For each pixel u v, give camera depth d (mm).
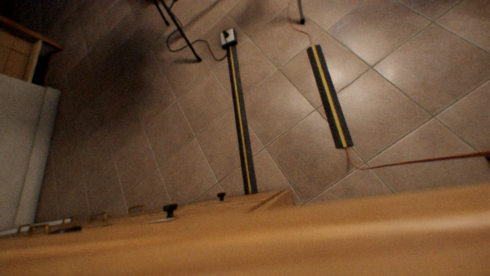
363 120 715
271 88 891
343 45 822
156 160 1030
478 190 52
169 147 1019
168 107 1101
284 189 752
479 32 657
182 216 385
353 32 819
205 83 1046
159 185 977
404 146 649
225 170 866
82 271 67
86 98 1434
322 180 712
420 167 619
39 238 115
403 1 778
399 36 748
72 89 1543
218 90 1001
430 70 680
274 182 773
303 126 790
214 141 927
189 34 1202
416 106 666
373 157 674
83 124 1360
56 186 1284
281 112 842
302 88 836
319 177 718
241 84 958
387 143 669
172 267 55
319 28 883
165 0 1399
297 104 825
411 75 697
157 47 1285
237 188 823
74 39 1769
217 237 54
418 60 702
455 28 686
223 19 1127
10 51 1523
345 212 53
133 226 98
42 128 1425
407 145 646
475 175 568
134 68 1317
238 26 1072
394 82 711
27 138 1343
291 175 757
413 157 632
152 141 1075
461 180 576
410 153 638
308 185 725
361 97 739
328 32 862
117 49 1458
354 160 691
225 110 952
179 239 58
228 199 640
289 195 676
